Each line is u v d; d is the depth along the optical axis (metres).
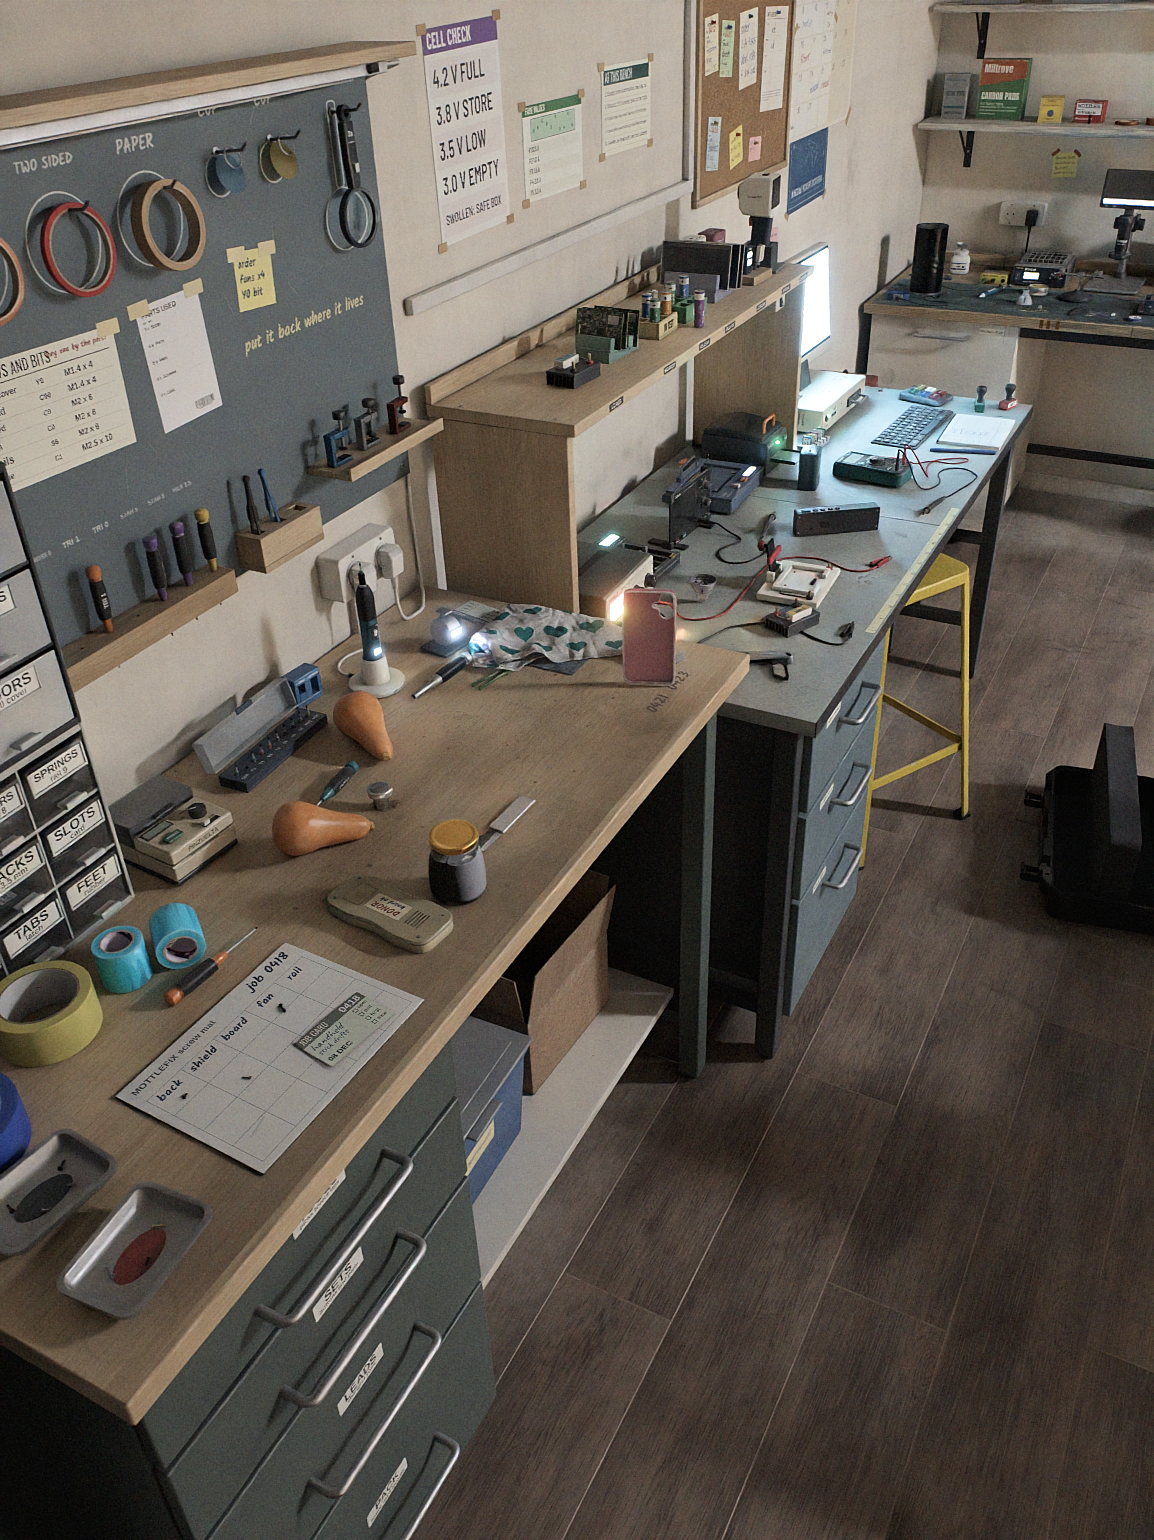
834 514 2.514
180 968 1.368
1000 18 3.985
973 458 2.852
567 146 2.228
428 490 2.101
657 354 2.173
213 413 1.598
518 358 2.185
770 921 2.220
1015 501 4.596
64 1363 0.995
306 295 1.698
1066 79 3.985
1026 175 4.175
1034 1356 1.905
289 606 1.851
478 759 1.689
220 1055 1.257
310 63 1.482
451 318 2.041
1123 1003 2.502
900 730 3.356
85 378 1.410
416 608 2.068
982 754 3.248
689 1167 2.215
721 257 2.416
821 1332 1.950
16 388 1.334
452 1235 1.507
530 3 2.027
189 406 1.558
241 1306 1.130
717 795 2.169
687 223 2.743
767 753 2.072
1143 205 3.868
